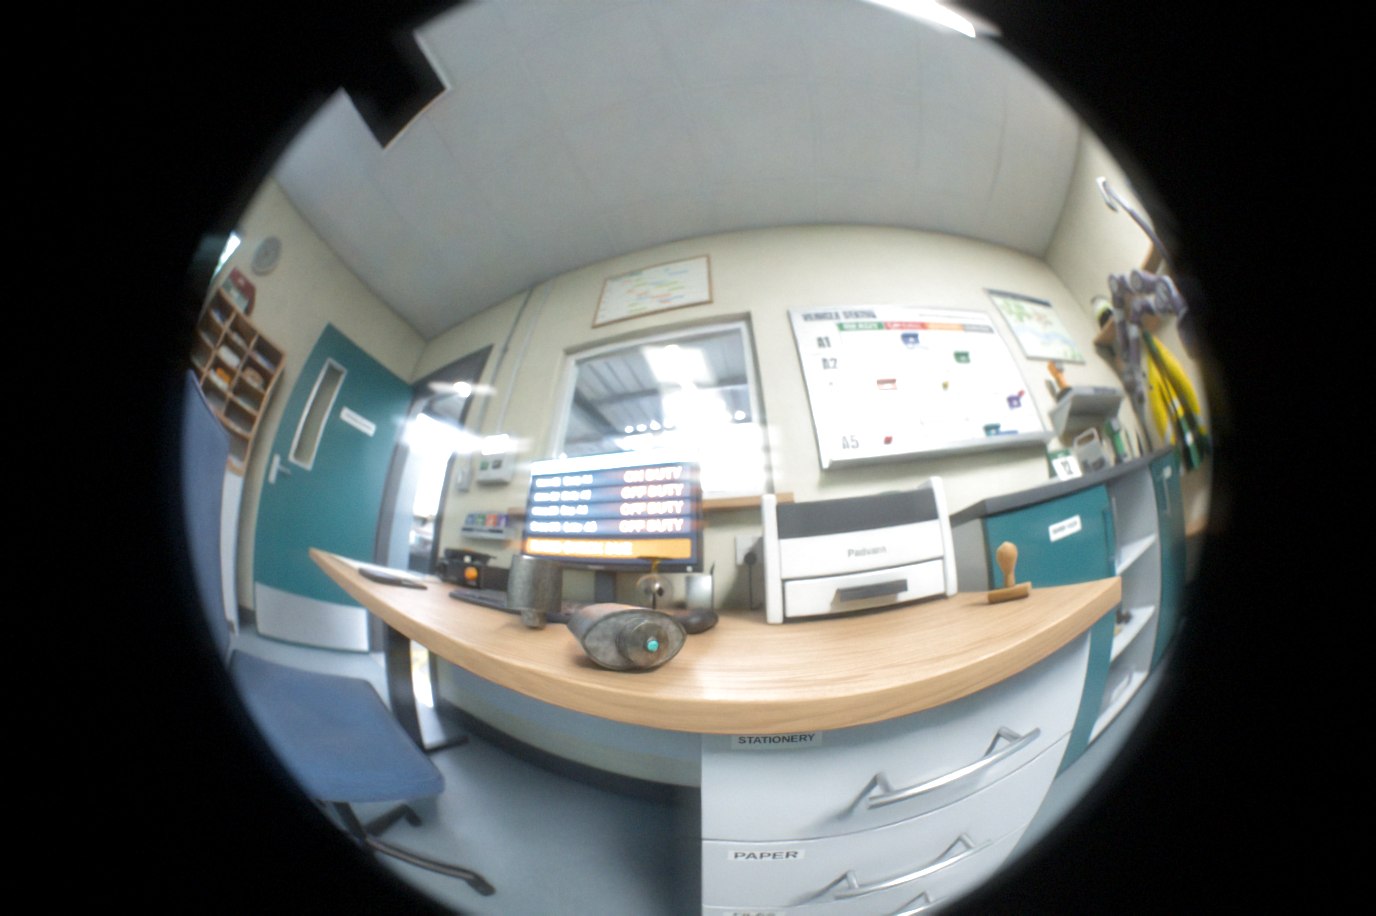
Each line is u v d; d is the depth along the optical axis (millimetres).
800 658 247
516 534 1073
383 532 1450
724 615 653
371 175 542
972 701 136
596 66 529
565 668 209
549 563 392
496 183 1019
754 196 1281
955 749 120
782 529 522
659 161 1087
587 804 530
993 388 836
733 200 1312
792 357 1088
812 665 219
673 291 1360
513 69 408
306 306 750
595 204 1290
